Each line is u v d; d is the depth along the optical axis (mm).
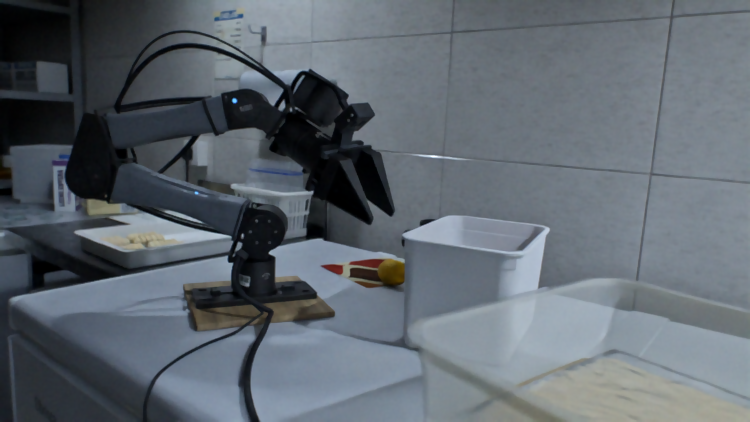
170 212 1756
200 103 794
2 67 2483
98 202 1797
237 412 549
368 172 811
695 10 947
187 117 794
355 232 1484
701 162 964
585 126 1081
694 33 951
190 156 1841
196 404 562
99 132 781
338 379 630
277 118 802
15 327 844
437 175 1304
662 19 979
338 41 1456
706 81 947
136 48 2080
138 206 866
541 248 797
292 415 548
